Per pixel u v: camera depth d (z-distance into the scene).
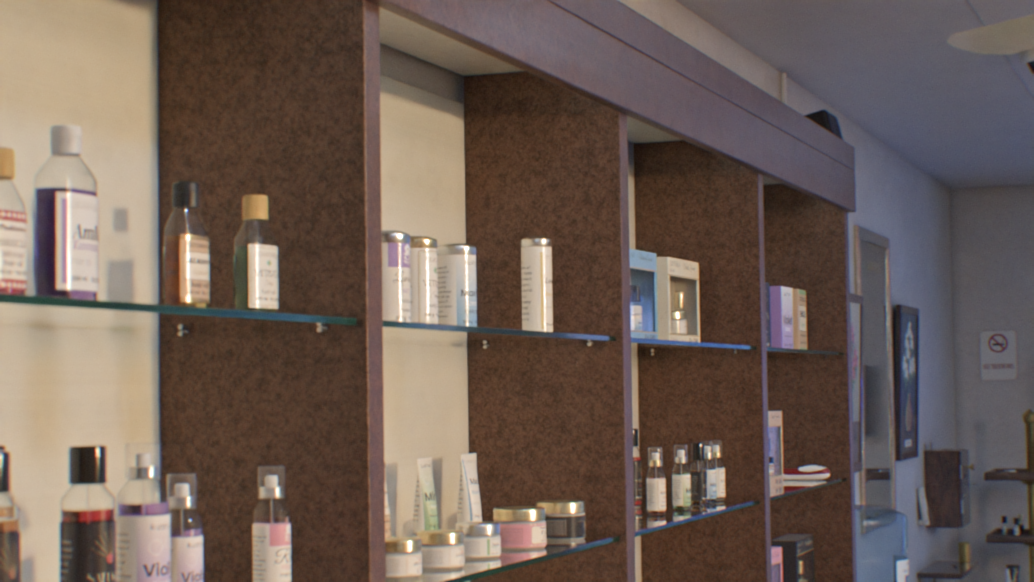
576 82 2.595
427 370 2.769
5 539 1.493
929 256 7.626
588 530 2.831
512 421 2.883
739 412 3.676
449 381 2.846
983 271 8.188
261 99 2.042
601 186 2.848
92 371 1.952
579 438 2.843
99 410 1.962
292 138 2.026
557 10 2.530
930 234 7.672
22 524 1.830
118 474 1.991
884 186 6.663
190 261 1.807
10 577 1.495
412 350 2.721
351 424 1.986
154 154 2.080
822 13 4.327
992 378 8.151
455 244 2.494
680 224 3.736
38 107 1.878
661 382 3.735
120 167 2.014
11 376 1.822
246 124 2.047
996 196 8.183
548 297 2.792
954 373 8.208
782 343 4.283
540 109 2.889
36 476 1.855
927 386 7.459
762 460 3.655
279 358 2.020
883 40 4.678
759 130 3.618
